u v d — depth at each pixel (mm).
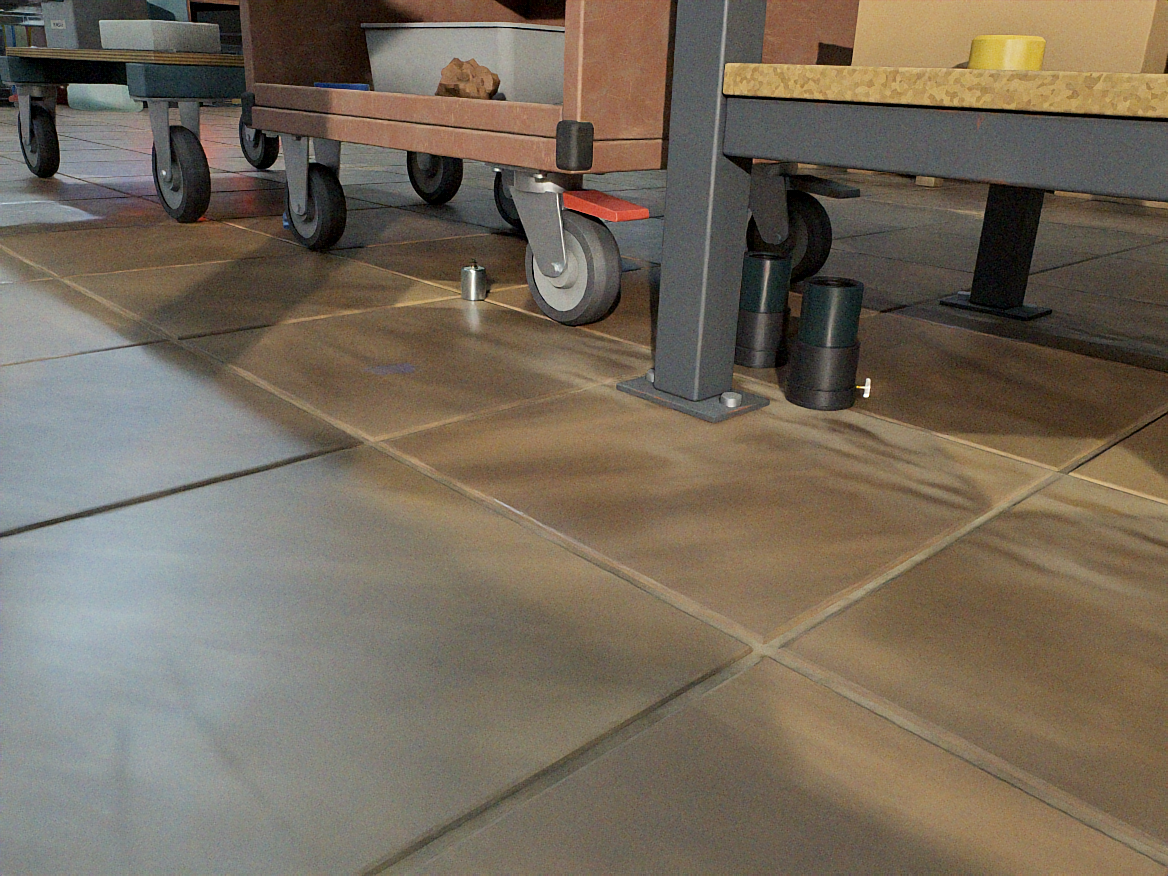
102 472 520
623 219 775
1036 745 332
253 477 521
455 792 300
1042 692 362
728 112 585
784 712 344
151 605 396
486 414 637
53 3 1508
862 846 285
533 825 288
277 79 1116
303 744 319
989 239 953
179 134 1253
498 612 400
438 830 286
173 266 1044
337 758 313
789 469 560
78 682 346
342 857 274
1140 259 1318
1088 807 305
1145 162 430
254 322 827
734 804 300
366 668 360
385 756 314
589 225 808
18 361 702
